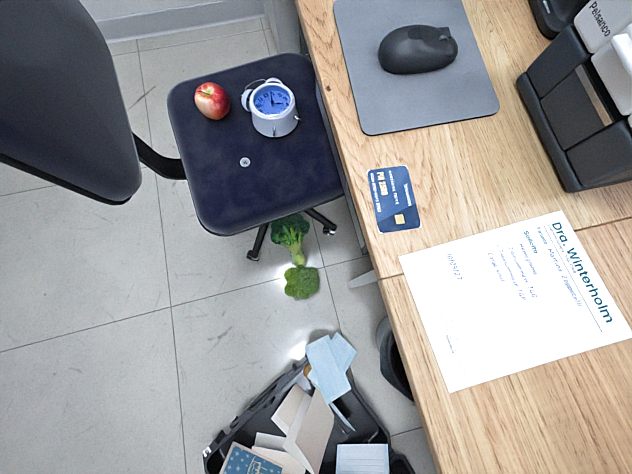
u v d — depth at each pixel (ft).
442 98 1.223
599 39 0.914
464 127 1.202
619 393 0.951
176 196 3.732
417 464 2.989
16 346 3.269
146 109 4.069
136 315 3.353
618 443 0.916
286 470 2.847
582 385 0.956
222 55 4.312
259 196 2.113
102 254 3.533
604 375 0.964
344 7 1.348
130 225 3.629
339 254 3.542
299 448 2.501
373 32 1.312
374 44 1.295
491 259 1.057
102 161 1.241
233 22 4.468
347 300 3.399
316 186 2.143
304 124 2.265
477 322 0.999
